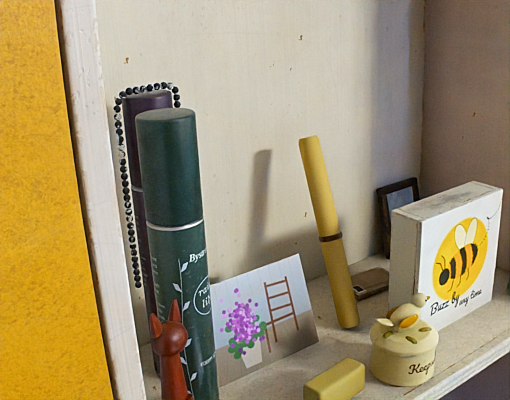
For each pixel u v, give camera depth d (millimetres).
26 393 336
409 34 803
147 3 585
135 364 375
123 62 587
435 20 799
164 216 461
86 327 348
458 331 674
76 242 332
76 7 298
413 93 836
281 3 674
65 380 349
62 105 308
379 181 841
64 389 350
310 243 795
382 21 768
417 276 630
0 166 297
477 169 803
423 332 591
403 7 784
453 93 805
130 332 367
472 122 791
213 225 699
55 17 293
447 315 681
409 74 822
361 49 760
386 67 793
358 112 784
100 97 318
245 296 628
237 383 612
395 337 587
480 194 669
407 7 788
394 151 843
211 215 694
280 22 680
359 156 806
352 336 680
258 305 635
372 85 787
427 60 828
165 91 545
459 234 652
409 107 838
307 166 674
